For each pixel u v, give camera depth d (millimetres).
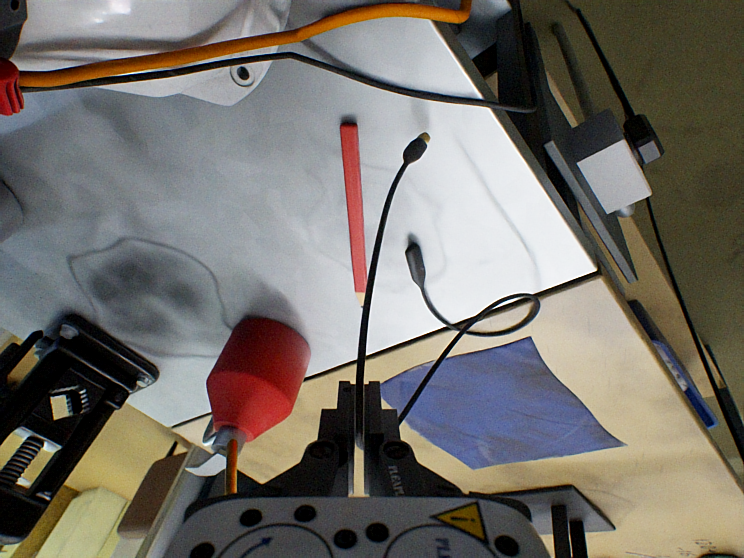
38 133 371
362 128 311
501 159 306
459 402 512
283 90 304
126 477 3807
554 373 446
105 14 206
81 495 4387
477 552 110
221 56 267
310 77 294
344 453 166
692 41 939
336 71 282
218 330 513
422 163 320
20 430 509
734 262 1271
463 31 864
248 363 436
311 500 128
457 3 806
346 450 166
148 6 211
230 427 422
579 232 348
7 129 375
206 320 504
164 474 2668
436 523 119
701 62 962
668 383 422
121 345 576
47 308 557
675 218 1217
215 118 329
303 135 324
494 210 334
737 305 1368
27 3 191
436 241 365
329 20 260
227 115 325
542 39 994
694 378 1378
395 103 295
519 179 313
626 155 400
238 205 381
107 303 522
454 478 648
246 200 375
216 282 456
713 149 1077
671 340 1292
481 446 569
